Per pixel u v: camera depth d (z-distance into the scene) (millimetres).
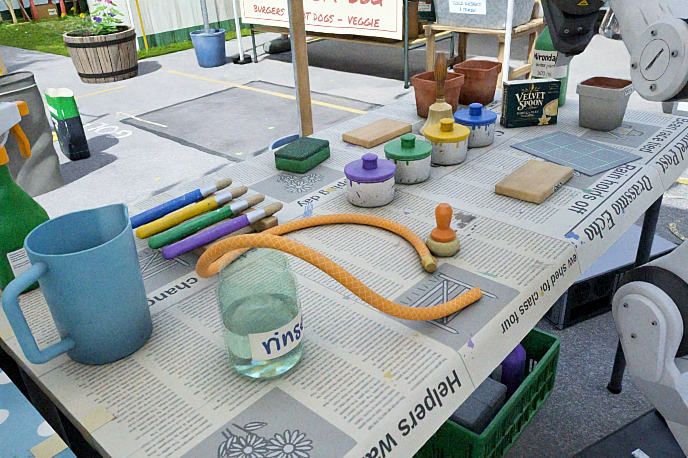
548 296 717
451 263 744
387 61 4973
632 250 1772
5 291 517
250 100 4118
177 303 699
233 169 1070
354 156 1095
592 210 851
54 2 9068
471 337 617
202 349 620
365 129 1180
